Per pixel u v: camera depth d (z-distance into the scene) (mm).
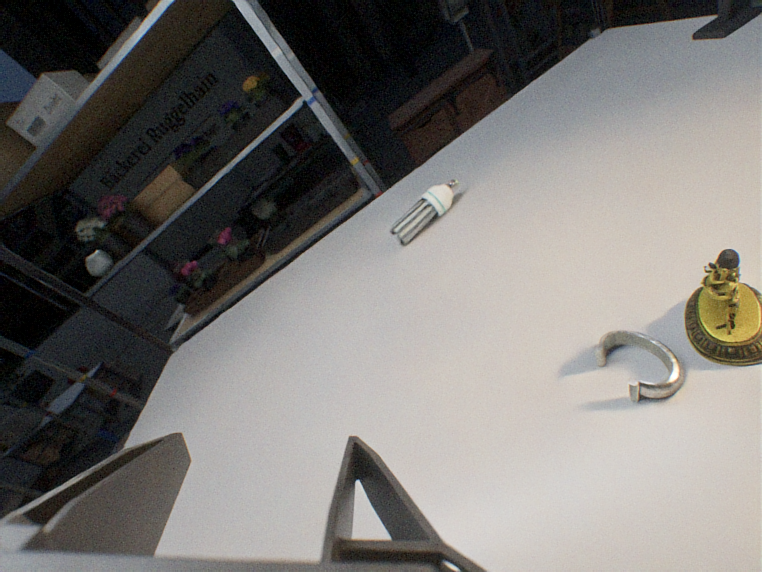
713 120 441
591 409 310
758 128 394
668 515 238
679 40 604
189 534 529
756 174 360
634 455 270
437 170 870
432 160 934
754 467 228
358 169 1234
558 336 376
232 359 868
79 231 1311
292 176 2965
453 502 329
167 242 5256
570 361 350
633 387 281
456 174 789
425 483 358
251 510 483
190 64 3981
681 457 253
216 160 1250
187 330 1574
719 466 238
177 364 1108
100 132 1342
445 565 78
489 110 1875
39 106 1037
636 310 343
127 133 4306
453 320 489
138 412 3555
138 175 4618
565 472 291
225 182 4845
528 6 4860
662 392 273
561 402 329
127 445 916
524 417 341
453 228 647
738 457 236
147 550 97
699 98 482
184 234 5218
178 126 4340
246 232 5381
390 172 3717
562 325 382
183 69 4008
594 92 662
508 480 313
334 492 79
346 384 538
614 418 295
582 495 274
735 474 231
